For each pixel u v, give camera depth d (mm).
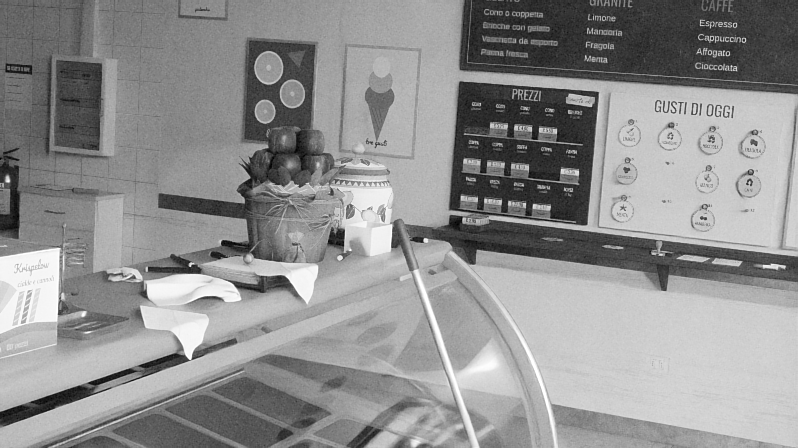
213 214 7199
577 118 6255
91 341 2252
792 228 5887
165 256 7369
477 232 6349
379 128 6719
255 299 2741
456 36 6498
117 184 7459
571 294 6381
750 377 6056
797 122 5833
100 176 7503
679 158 6069
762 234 5945
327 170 3204
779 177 5910
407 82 6627
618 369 6319
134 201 7421
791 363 5971
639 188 6163
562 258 6376
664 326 6202
